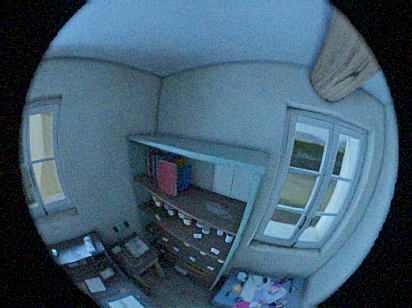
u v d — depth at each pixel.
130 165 0.882
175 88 0.954
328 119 0.514
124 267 0.476
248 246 0.803
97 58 0.397
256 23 0.274
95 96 0.521
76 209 0.443
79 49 0.188
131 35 0.326
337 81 0.225
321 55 0.228
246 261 0.812
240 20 0.279
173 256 0.981
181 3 0.189
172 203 0.672
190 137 0.932
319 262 0.391
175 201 0.698
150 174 0.961
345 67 0.126
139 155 0.936
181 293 0.652
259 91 0.641
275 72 0.566
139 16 0.208
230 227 0.519
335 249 0.320
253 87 0.654
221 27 0.347
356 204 0.298
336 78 0.218
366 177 0.259
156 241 1.150
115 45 0.357
